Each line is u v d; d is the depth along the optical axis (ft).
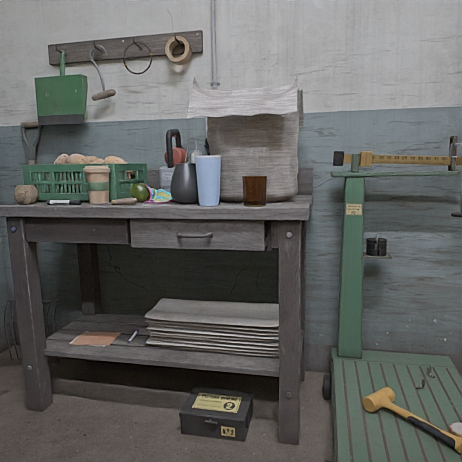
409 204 5.741
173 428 5.134
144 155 6.443
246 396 5.275
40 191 5.441
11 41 6.593
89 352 5.416
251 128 4.622
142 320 6.480
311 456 4.601
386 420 4.347
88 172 4.885
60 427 5.175
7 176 7.033
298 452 4.670
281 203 4.744
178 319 5.324
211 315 5.444
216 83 5.971
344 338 5.743
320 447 4.745
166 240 4.683
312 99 5.774
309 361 6.446
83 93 6.151
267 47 5.784
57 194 5.380
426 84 5.441
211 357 5.207
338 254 6.065
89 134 6.579
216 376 6.358
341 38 5.564
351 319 5.676
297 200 5.072
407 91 5.504
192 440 4.905
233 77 5.952
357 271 5.547
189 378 6.314
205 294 6.629
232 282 6.494
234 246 4.522
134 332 5.949
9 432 5.081
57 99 6.233
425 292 5.898
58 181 5.348
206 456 4.631
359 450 3.901
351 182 5.366
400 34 5.404
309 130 5.853
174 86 6.156
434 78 5.408
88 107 6.504
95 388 6.082
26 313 5.279
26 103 6.722
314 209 6.026
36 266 5.342
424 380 4.922
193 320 5.280
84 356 5.378
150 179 6.393
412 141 5.596
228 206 4.527
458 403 4.614
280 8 5.661
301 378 6.170
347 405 4.625
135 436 4.991
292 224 4.353
